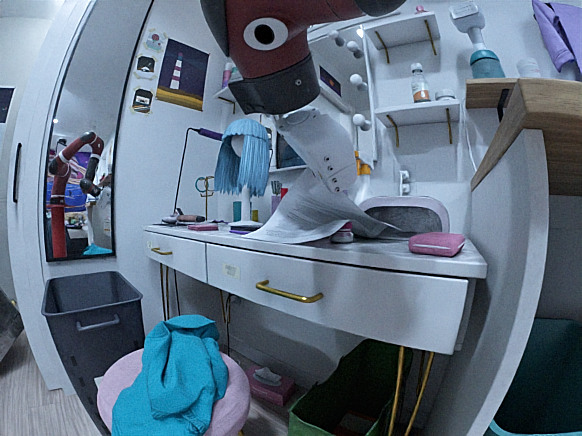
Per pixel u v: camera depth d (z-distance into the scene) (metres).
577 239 0.328
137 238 0.926
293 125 0.288
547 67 0.315
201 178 1.046
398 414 0.655
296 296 0.330
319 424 0.578
